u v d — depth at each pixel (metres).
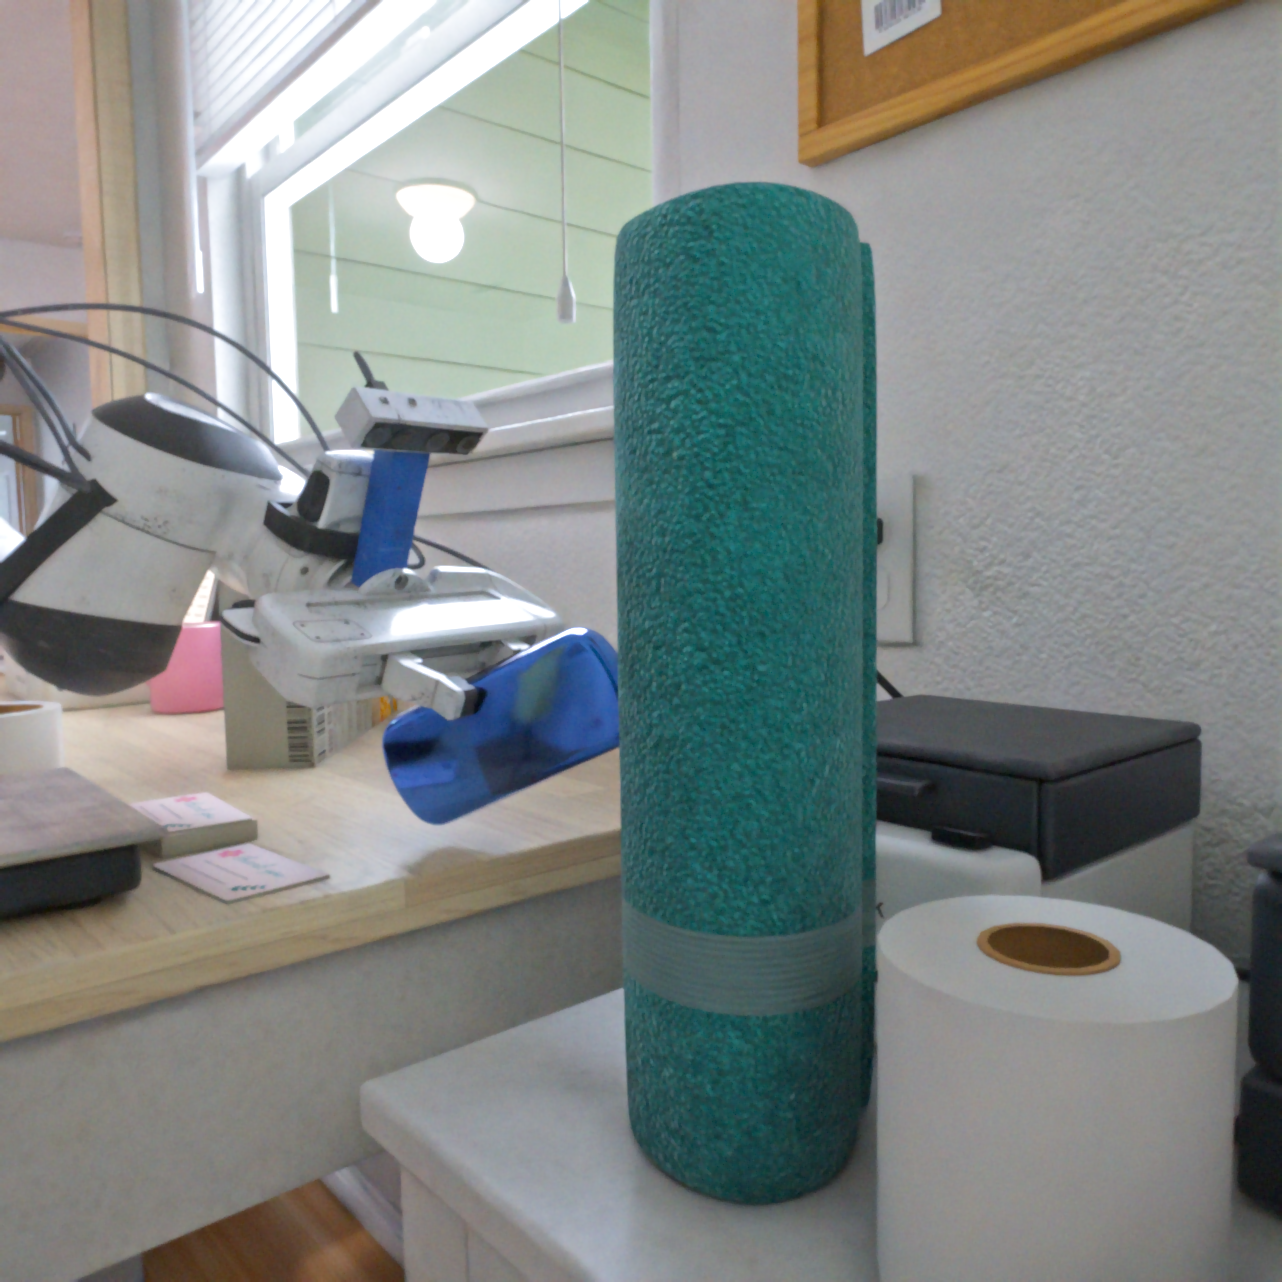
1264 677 0.538
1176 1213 0.264
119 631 0.600
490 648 0.629
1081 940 0.318
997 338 0.640
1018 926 0.325
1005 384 0.638
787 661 0.339
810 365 0.335
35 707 0.823
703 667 0.342
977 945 0.309
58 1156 0.461
